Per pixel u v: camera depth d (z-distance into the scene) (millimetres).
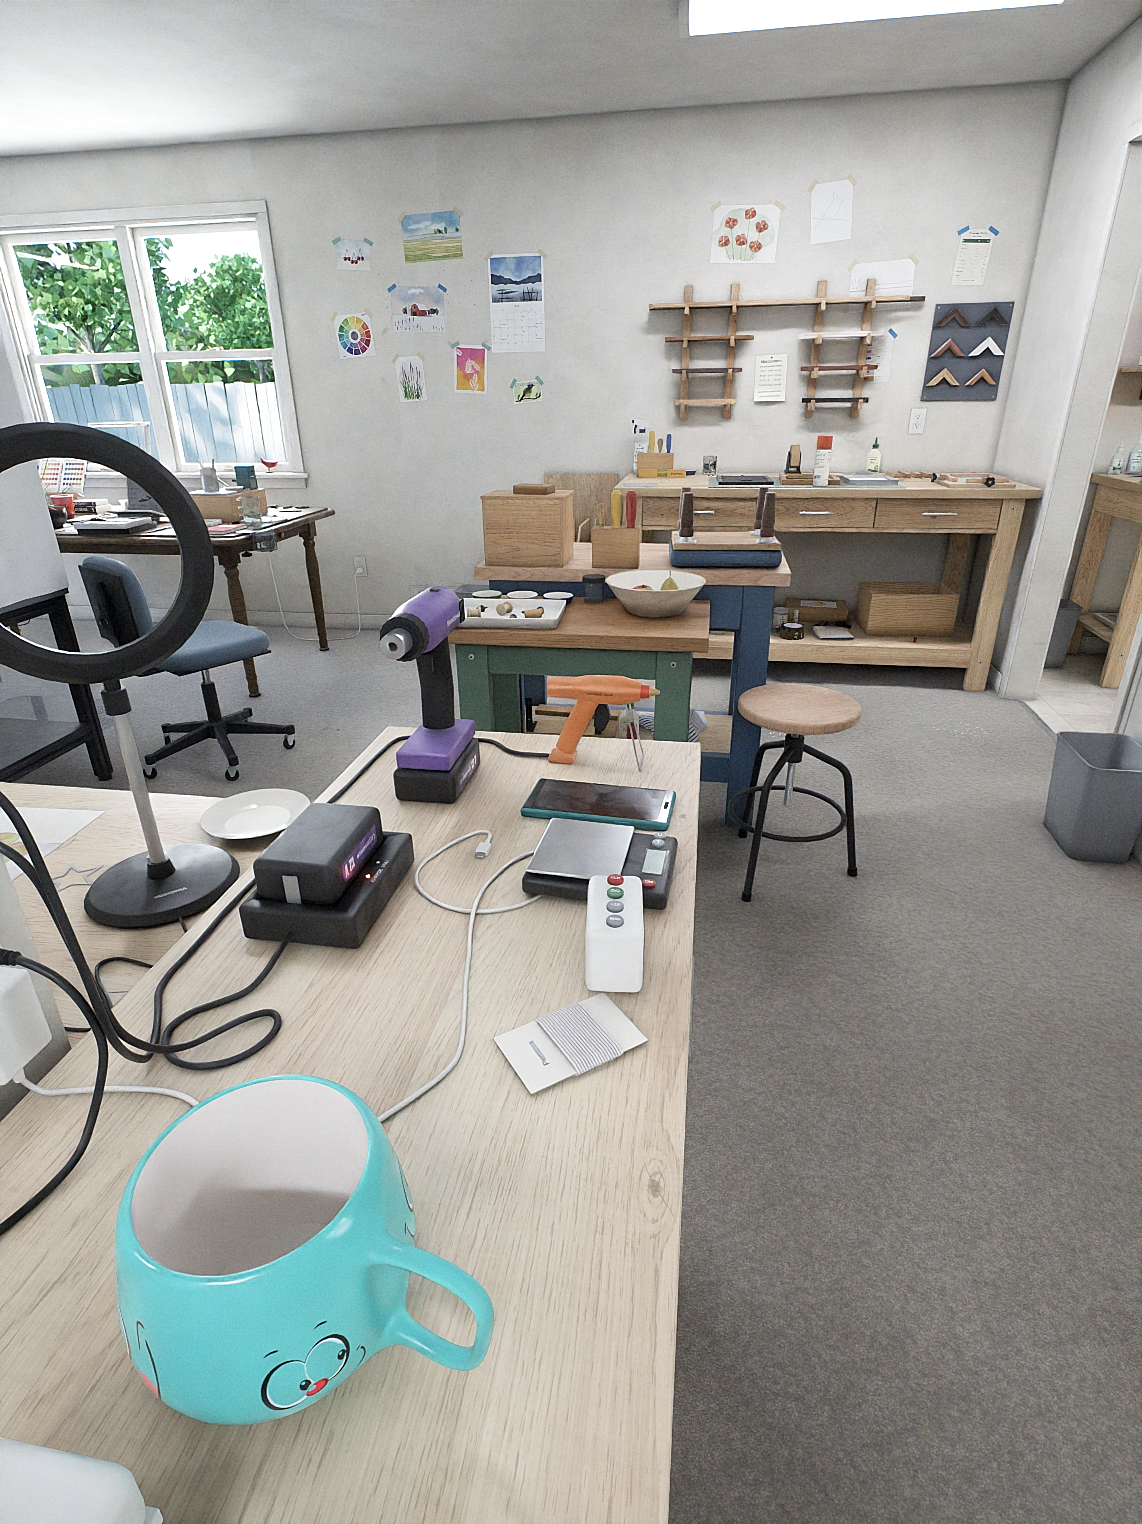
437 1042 552
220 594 4968
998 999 1851
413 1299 395
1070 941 2041
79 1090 513
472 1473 331
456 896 713
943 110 3434
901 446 3990
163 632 879
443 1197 445
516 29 2788
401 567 4695
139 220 4159
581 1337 378
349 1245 319
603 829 764
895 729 3329
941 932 2082
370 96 3387
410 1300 395
